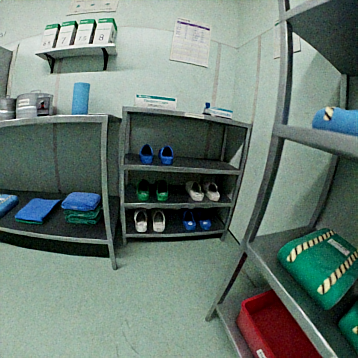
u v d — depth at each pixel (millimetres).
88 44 705
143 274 863
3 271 528
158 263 967
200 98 1153
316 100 500
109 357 369
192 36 949
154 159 1070
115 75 962
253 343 324
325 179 493
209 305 699
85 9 671
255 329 327
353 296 186
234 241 1127
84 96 831
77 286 671
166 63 1007
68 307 535
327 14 133
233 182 1200
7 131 851
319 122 253
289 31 235
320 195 486
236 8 889
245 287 814
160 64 1001
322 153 505
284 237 452
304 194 597
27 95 608
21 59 679
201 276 897
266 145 853
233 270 469
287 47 251
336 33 171
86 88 821
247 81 981
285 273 307
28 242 831
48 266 722
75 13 663
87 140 1078
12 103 642
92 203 829
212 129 1260
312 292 226
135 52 929
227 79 1136
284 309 474
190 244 1186
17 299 433
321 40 230
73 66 854
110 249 791
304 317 187
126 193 1079
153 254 1040
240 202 1098
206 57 1033
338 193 431
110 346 419
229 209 1158
